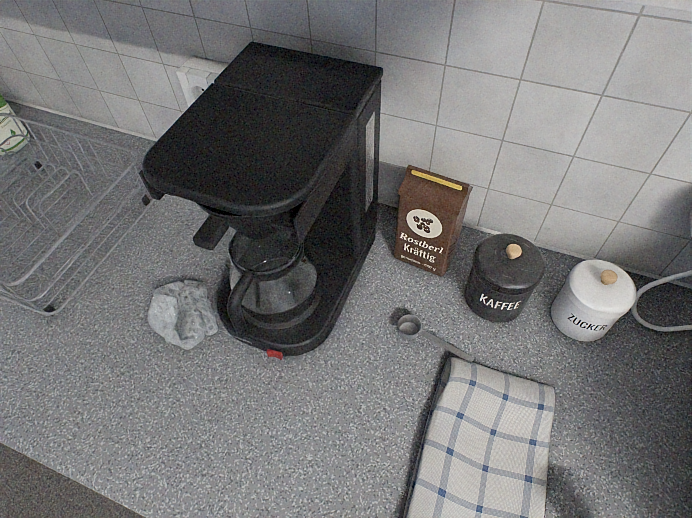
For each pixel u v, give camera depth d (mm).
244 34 730
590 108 610
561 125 643
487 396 652
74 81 986
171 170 492
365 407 674
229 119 538
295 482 620
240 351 732
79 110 1061
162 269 828
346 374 704
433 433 629
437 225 703
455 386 658
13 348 748
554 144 669
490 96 651
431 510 576
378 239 851
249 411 677
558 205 749
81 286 787
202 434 660
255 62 604
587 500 596
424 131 739
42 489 1472
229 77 586
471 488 595
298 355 716
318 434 655
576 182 704
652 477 609
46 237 881
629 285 663
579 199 725
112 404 689
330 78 578
